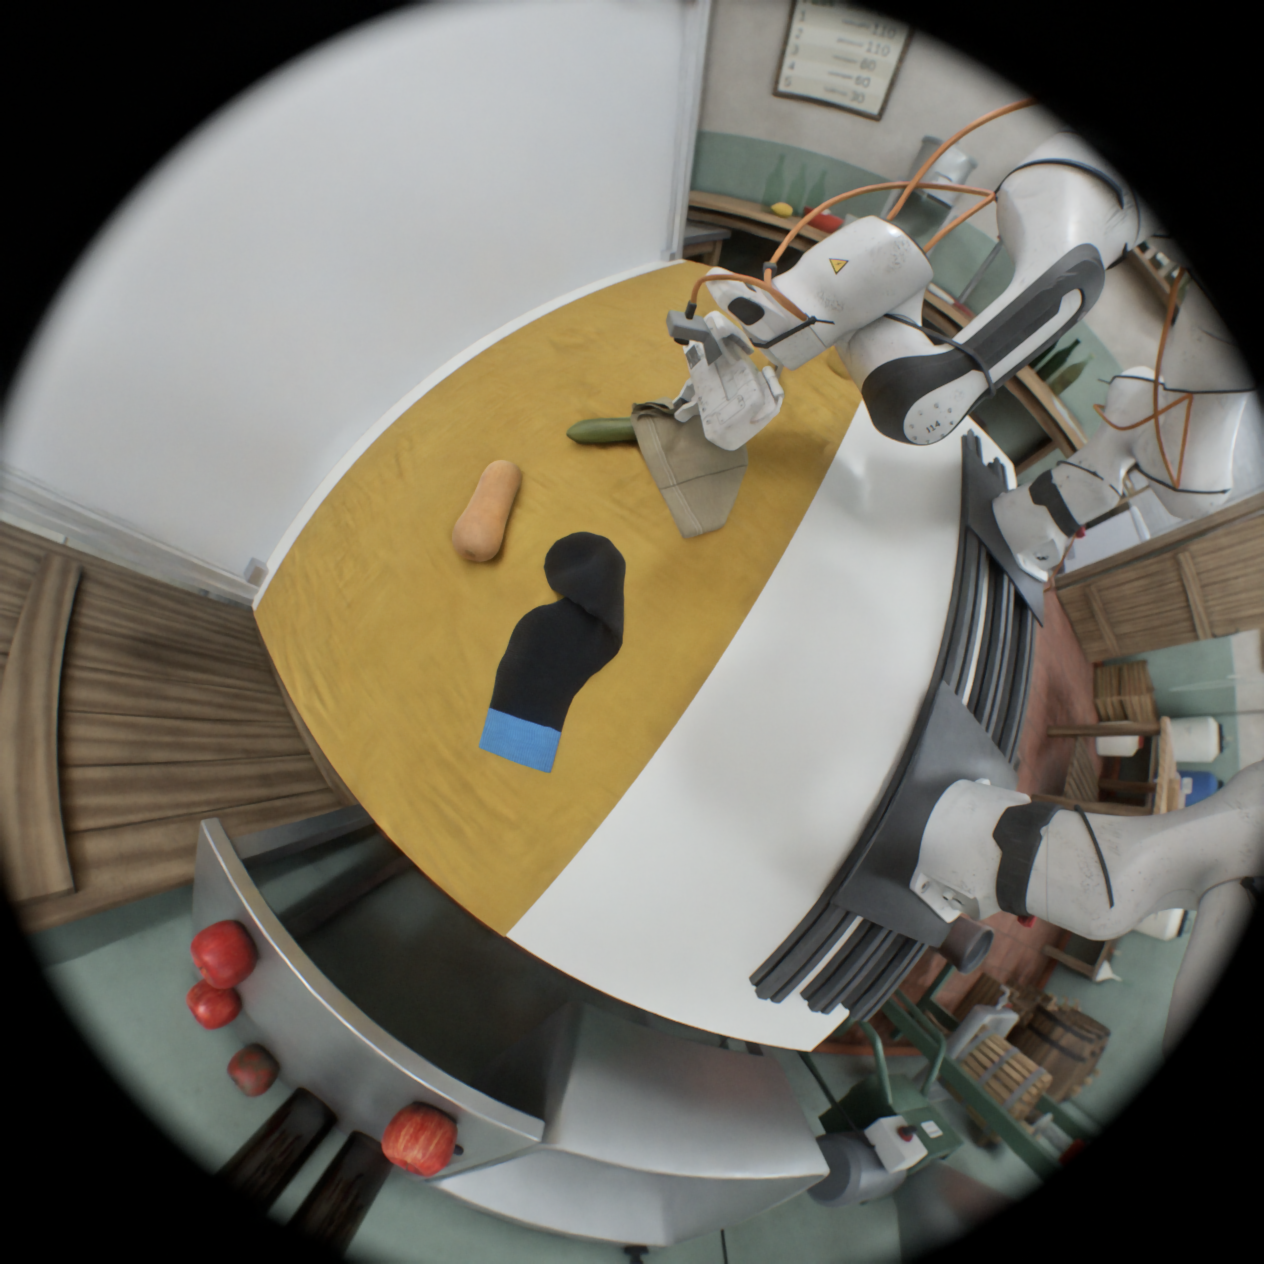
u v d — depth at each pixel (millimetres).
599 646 315
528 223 282
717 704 319
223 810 268
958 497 394
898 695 321
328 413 314
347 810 398
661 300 487
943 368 118
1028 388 451
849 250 96
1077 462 150
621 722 314
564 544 341
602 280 520
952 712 271
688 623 334
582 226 350
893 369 148
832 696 321
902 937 239
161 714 219
